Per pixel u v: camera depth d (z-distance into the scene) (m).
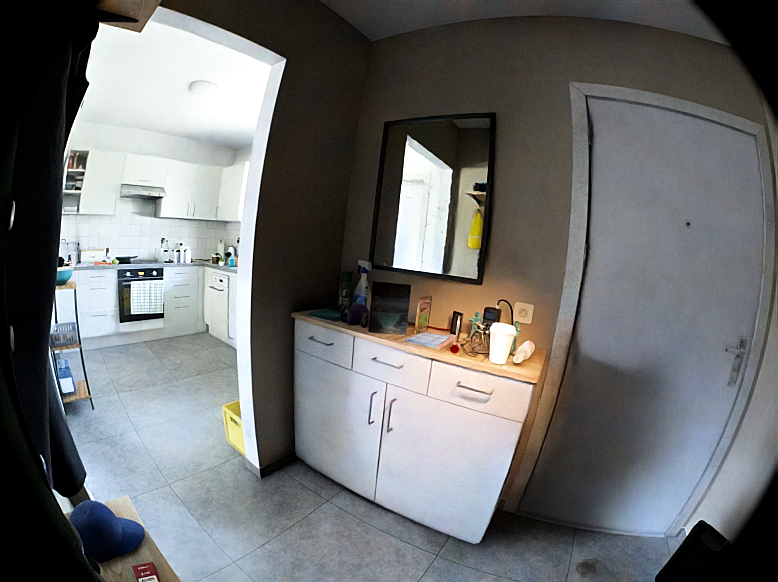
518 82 1.168
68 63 0.178
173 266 3.015
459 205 1.366
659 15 0.625
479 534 1.028
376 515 1.267
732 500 0.520
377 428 1.246
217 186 3.581
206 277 3.406
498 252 1.306
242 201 3.375
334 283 1.724
